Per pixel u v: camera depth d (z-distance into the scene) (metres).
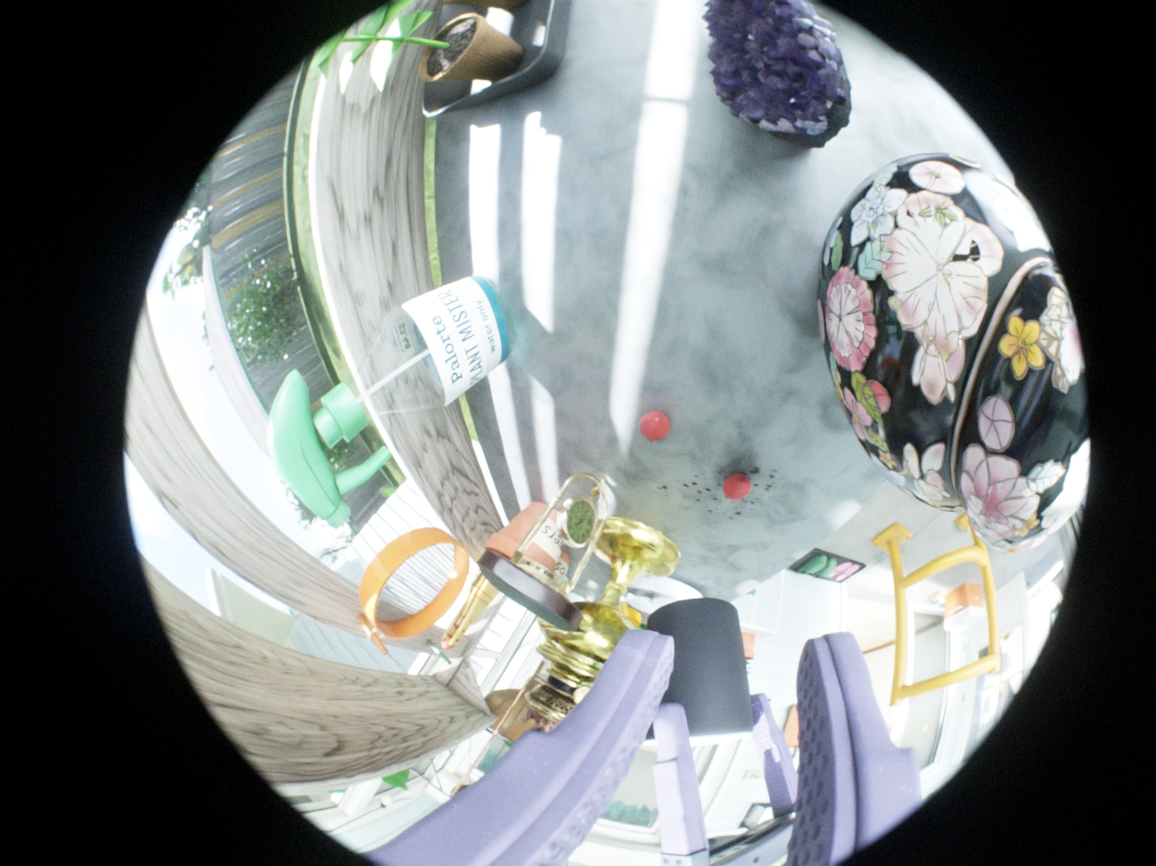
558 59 0.056
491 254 0.184
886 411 0.051
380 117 0.062
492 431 0.344
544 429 0.295
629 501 0.314
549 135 0.107
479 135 0.112
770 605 1.483
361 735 0.095
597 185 0.126
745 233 0.115
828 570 1.385
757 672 1.158
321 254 0.103
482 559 0.179
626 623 0.267
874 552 1.219
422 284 0.212
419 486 0.305
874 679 1.669
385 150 0.092
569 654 0.229
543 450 0.320
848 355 0.061
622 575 0.331
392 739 0.130
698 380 0.188
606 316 0.186
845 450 0.163
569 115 0.094
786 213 0.097
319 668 0.141
